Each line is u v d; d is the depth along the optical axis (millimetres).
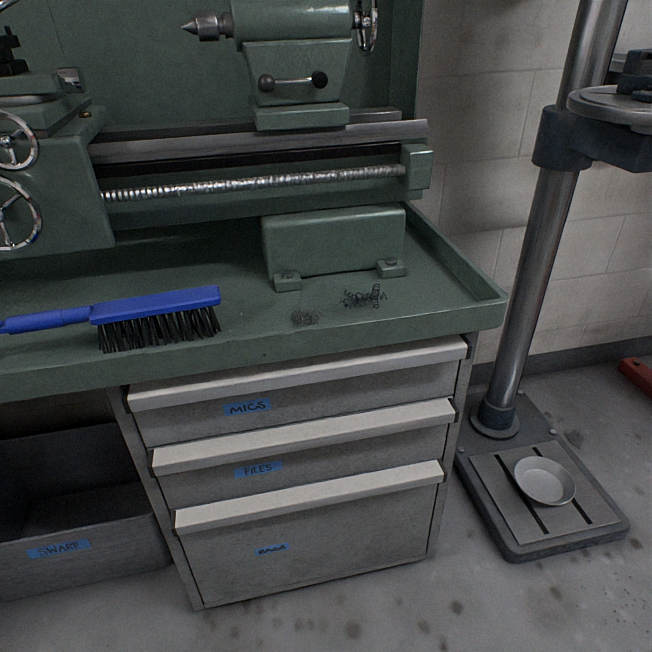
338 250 771
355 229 756
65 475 1279
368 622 1029
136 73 890
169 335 651
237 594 1009
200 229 982
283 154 687
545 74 1097
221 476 786
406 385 755
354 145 704
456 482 1323
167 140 669
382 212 754
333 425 749
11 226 613
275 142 680
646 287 1561
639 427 1472
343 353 681
